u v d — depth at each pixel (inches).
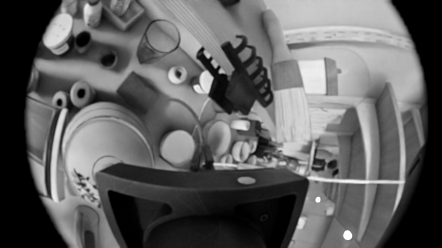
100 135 3.89
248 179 1.97
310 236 139.97
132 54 9.57
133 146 5.29
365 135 8.59
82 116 3.90
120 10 6.74
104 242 5.11
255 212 2.22
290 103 3.88
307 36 7.55
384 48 3.72
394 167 3.53
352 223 7.04
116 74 8.64
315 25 6.70
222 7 3.13
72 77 4.93
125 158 4.71
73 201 4.08
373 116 8.42
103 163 3.72
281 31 4.68
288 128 3.76
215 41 3.24
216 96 4.23
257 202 2.24
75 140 2.90
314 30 6.76
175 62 13.88
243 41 3.21
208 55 13.95
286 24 7.90
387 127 5.67
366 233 3.39
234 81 3.68
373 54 5.10
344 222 9.27
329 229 123.54
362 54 6.01
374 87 7.57
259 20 5.45
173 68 12.83
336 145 25.57
